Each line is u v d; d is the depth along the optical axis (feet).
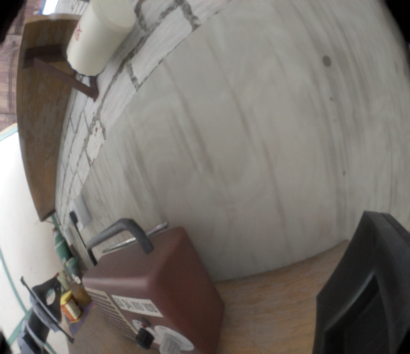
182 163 0.665
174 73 0.544
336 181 0.434
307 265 0.541
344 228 0.461
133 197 0.870
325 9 0.220
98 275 0.502
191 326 0.372
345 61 0.271
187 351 0.407
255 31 0.385
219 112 0.538
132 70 0.615
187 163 0.656
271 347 0.356
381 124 0.251
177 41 0.502
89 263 2.138
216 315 0.508
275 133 0.487
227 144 0.567
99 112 0.794
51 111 0.773
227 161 0.588
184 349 0.402
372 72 0.205
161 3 0.446
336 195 0.447
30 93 0.392
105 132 0.822
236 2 0.359
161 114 0.626
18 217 1.679
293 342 0.320
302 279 0.505
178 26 0.475
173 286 0.376
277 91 0.436
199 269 0.520
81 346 0.584
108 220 1.118
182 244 0.481
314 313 0.351
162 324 0.370
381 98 0.214
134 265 0.420
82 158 1.057
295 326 0.365
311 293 0.424
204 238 0.756
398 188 0.239
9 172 1.403
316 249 0.547
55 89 0.653
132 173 0.808
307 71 0.366
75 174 1.232
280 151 0.499
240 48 0.429
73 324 0.868
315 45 0.313
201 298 0.468
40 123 0.710
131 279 0.360
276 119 0.470
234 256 0.725
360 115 0.308
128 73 0.628
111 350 0.568
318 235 0.526
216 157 0.600
